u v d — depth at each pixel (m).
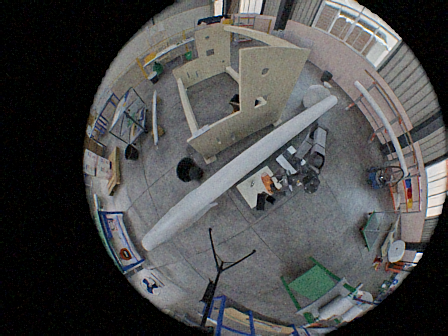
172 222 0.540
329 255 1.290
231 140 1.421
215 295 0.779
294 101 2.002
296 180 0.511
